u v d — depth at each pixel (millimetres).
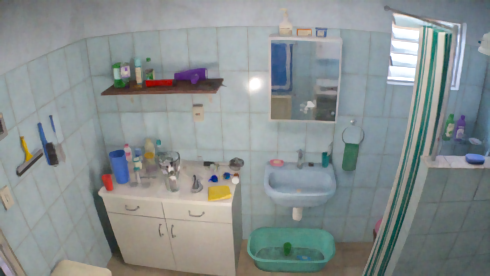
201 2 1981
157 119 2402
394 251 1568
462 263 1484
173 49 2142
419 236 1415
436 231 1392
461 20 1778
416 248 1453
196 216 2103
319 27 1936
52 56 1793
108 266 2538
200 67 2183
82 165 2235
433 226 1379
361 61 2030
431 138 1284
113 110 2409
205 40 2092
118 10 2048
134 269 2528
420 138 1347
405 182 1520
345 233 2706
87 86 2257
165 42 2124
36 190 1697
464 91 2000
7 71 1405
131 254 2450
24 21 1479
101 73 2276
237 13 1993
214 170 2375
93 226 2371
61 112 1951
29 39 1553
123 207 2215
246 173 2529
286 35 1934
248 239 2607
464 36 1836
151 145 2426
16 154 1519
